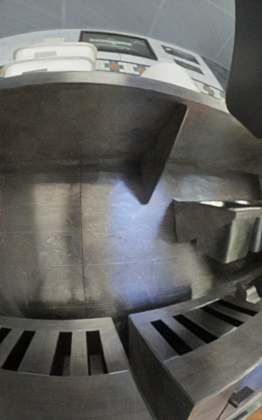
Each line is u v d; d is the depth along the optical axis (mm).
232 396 65
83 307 415
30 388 108
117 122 332
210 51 774
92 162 501
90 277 436
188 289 469
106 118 317
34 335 250
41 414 67
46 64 245
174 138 309
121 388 124
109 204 483
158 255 476
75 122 323
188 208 431
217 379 97
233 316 237
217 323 235
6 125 293
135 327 297
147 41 716
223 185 571
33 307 392
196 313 303
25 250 422
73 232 453
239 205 399
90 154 475
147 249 475
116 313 424
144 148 451
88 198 478
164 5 466
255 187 614
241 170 597
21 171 462
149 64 667
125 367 168
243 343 144
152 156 425
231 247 325
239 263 519
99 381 139
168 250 484
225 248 331
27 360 168
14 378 119
